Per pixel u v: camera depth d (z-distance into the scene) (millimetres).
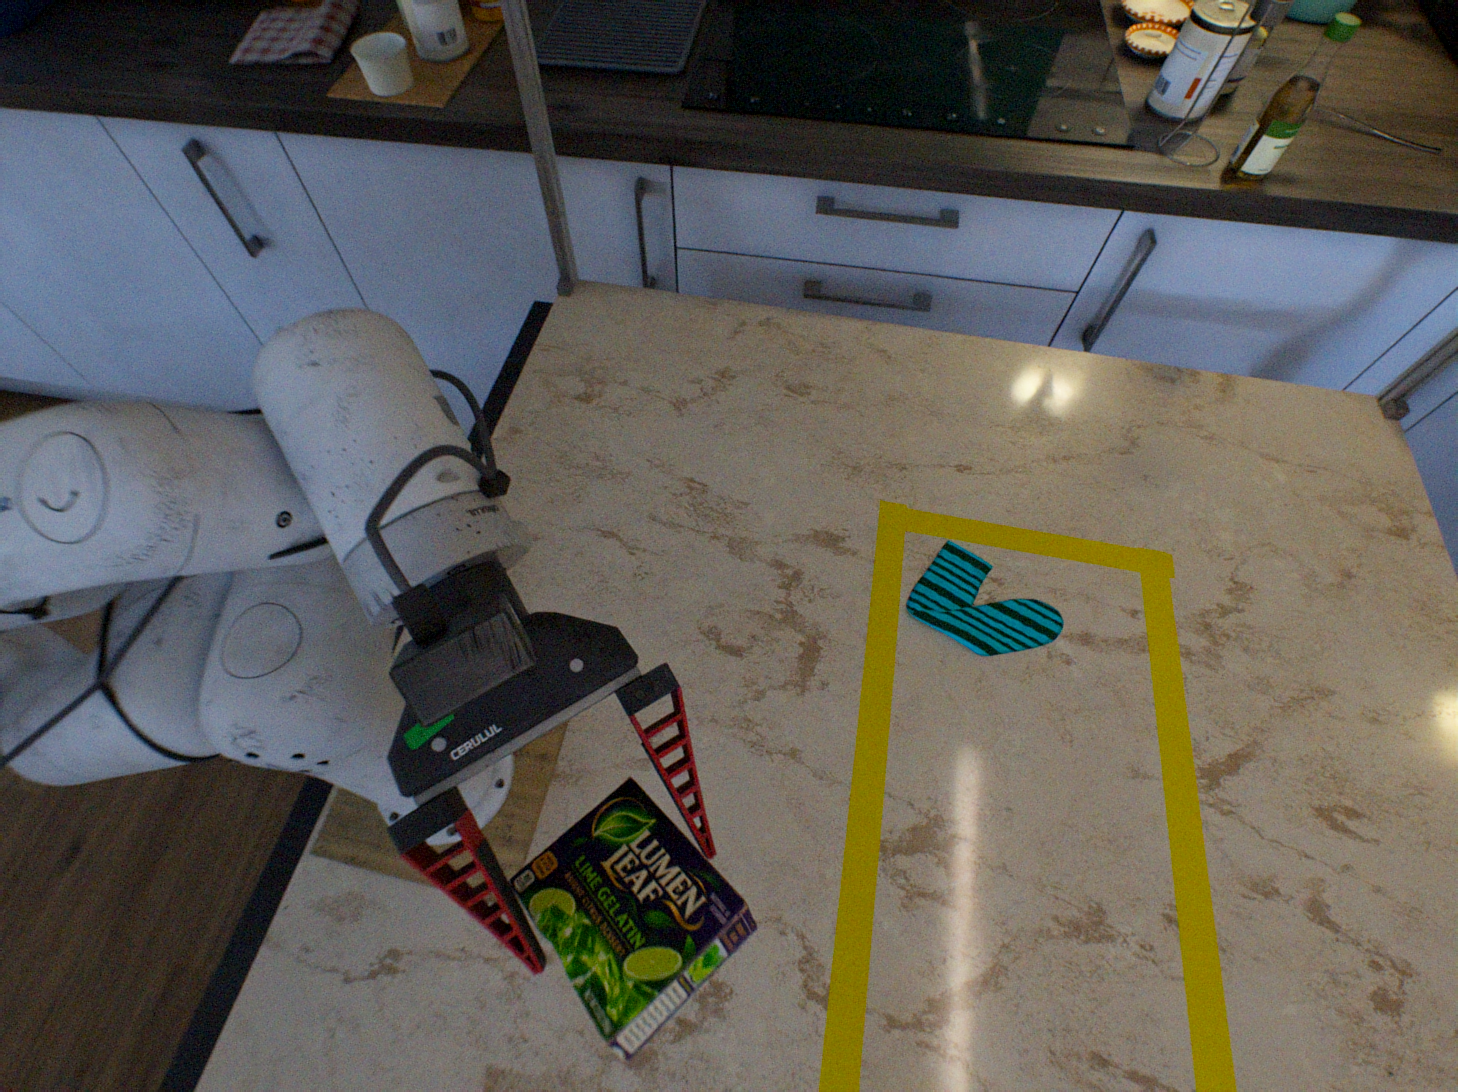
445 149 1001
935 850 617
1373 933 577
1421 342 982
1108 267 973
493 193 1050
